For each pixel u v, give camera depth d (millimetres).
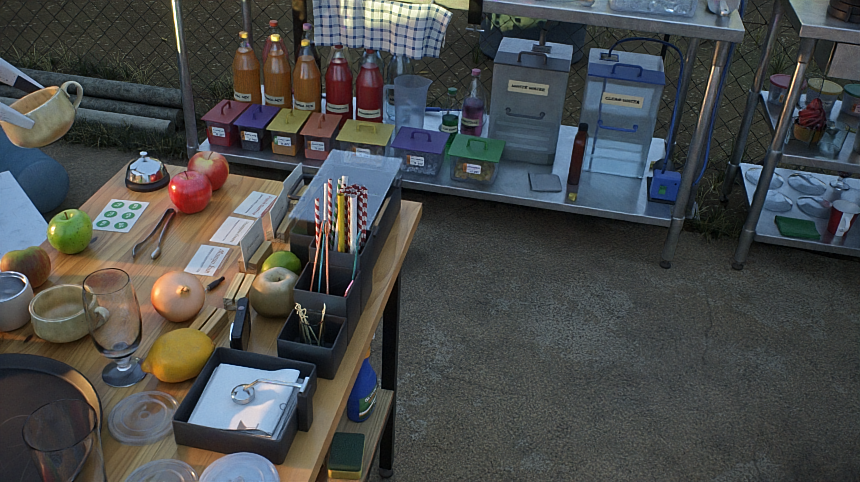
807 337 2522
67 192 2883
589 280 2712
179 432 1055
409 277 2674
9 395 1118
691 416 2215
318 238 1253
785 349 2469
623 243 2909
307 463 1056
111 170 3147
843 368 2410
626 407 2231
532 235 2921
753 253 2899
